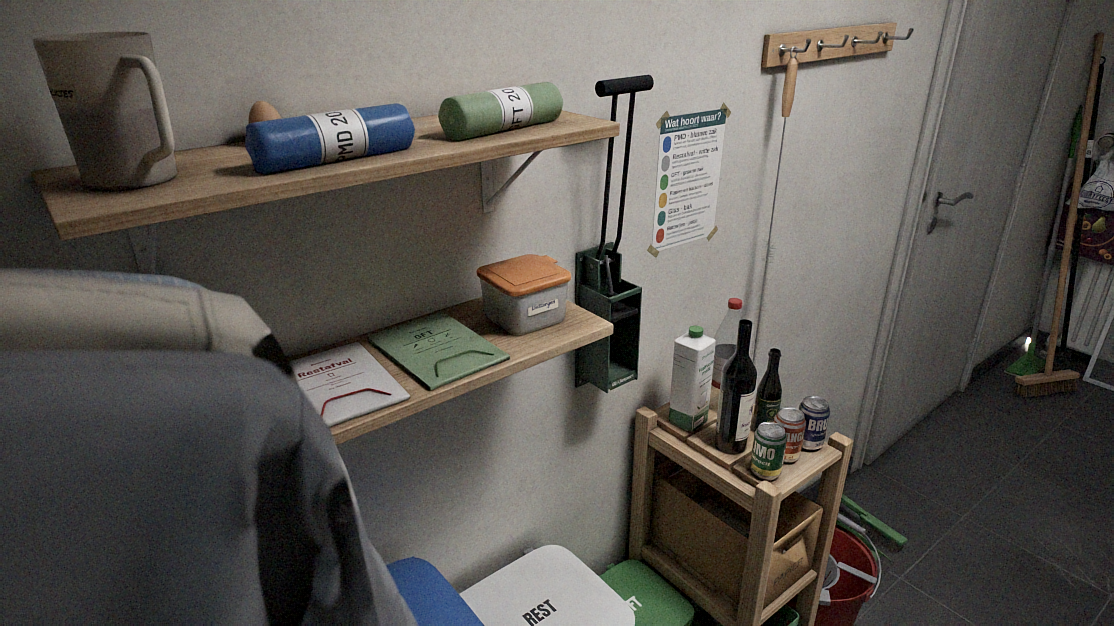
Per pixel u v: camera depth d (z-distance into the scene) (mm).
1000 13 2193
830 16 1689
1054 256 3497
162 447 257
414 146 920
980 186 2582
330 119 822
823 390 2366
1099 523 2488
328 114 828
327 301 1115
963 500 2600
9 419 223
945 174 2324
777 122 1699
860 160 2007
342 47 997
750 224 1773
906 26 1920
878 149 2051
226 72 915
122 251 909
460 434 1391
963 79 2171
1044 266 3473
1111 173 3031
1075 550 2374
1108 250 3183
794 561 1663
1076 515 2525
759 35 1551
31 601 246
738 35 1508
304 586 348
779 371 2128
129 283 304
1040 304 3320
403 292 1197
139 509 265
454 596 1264
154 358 256
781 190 1808
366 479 1283
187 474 271
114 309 297
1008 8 2221
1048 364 3206
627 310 1447
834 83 1795
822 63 1734
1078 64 2833
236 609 292
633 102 1278
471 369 1051
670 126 1469
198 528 279
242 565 287
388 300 1184
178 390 258
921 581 2259
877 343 2492
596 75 1301
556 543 1713
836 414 2500
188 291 321
